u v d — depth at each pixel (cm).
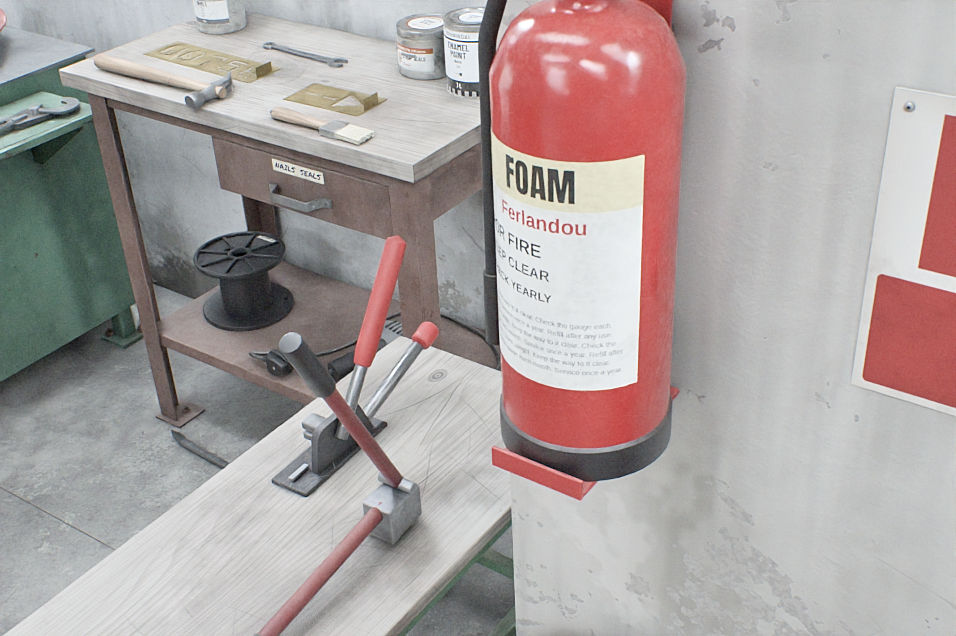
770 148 95.9
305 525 163.9
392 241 170.1
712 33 94.1
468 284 260.7
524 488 132.5
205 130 222.7
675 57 87.4
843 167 93.0
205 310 270.4
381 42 240.4
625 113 85.0
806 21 89.3
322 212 214.9
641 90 84.8
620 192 88.1
